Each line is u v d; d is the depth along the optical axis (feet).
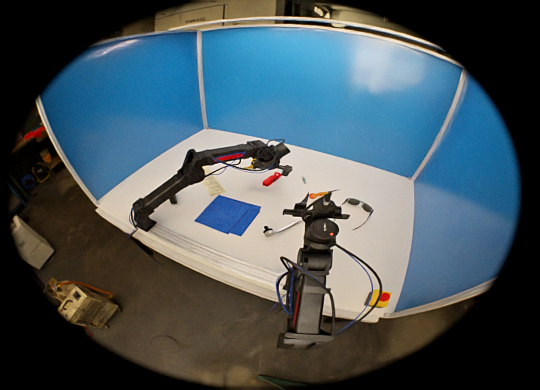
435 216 2.317
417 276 1.969
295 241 2.753
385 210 3.194
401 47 1.969
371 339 3.268
